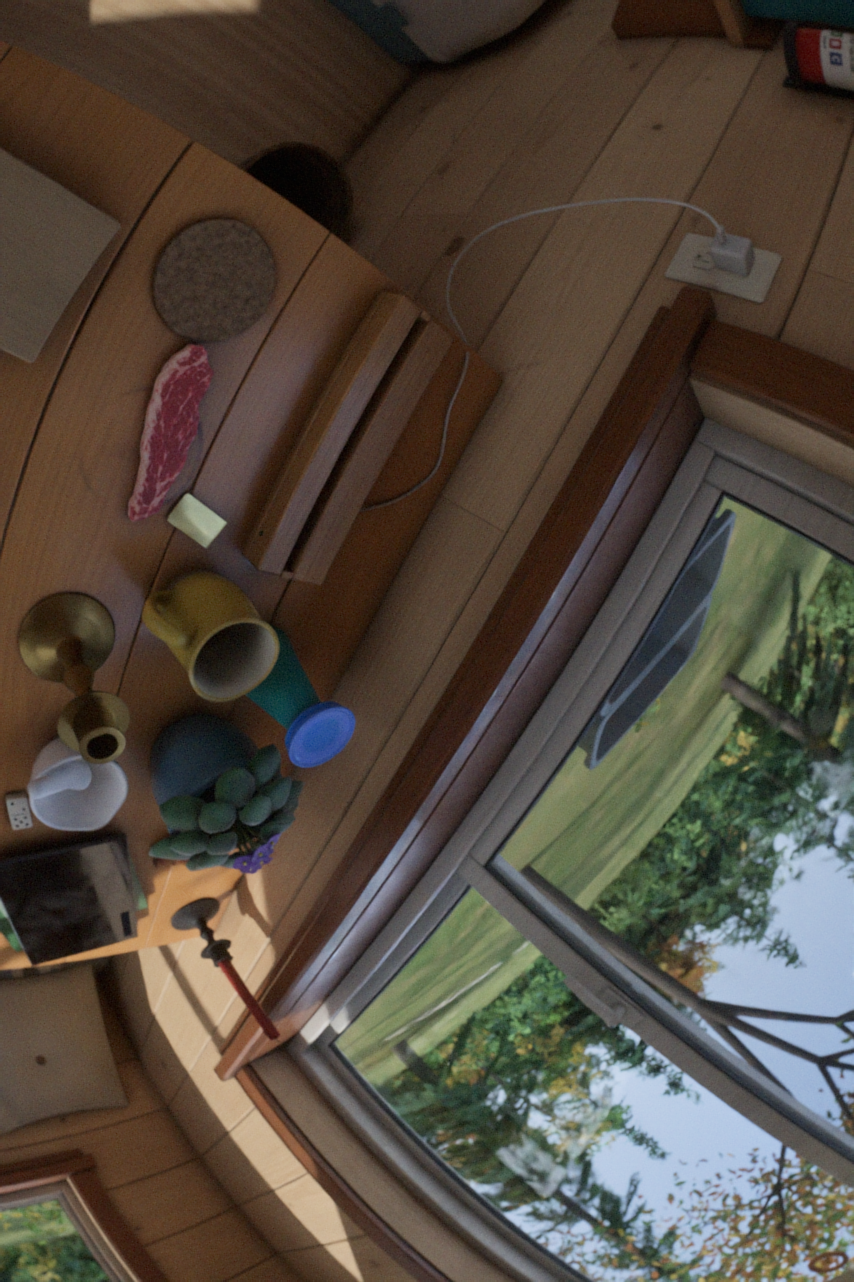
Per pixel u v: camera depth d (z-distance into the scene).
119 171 0.231
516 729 0.587
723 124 0.433
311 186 0.801
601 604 0.570
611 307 0.513
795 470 0.457
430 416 0.540
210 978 0.775
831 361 0.356
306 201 0.845
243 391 0.393
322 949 0.577
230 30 0.571
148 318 0.309
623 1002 0.475
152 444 0.355
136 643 0.439
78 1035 0.816
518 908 0.580
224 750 0.482
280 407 0.423
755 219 0.414
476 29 0.626
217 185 0.281
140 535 0.394
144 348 0.319
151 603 0.377
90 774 0.425
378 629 0.640
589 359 0.522
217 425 0.393
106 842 0.489
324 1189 0.532
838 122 0.337
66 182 0.212
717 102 0.436
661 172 0.485
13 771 0.394
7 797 0.393
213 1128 0.752
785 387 0.381
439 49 0.710
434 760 0.519
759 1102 0.350
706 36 0.437
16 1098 0.597
